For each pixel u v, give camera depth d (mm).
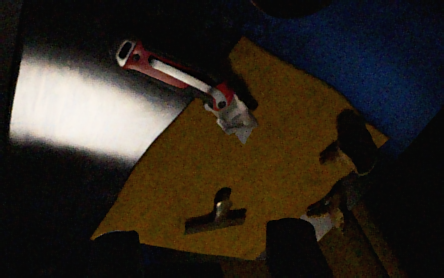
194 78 275
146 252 486
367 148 401
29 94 273
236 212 473
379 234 724
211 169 397
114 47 250
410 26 322
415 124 448
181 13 260
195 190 416
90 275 93
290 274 86
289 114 367
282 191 468
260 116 359
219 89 292
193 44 282
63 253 438
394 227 730
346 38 315
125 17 251
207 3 260
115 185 376
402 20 314
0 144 1340
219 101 301
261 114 357
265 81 327
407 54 350
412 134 463
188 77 273
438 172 1264
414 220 815
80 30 249
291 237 97
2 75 1143
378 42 328
